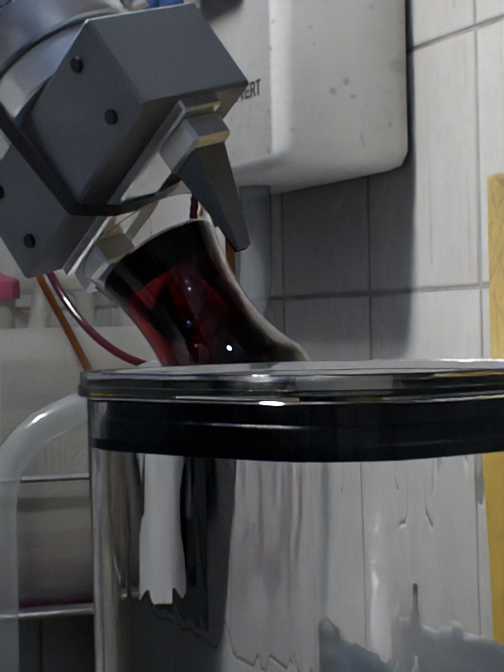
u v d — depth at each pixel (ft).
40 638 5.759
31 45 2.249
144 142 2.209
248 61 3.578
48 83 2.238
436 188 3.474
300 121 3.459
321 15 3.477
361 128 3.507
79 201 2.256
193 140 2.158
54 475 4.687
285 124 3.455
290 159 3.464
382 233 3.711
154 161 2.235
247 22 3.579
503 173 2.555
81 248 2.373
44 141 2.273
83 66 2.178
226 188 2.186
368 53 3.514
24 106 2.264
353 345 3.862
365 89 3.511
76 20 2.260
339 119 3.489
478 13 3.297
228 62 2.239
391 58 3.533
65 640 5.788
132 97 2.125
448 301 3.434
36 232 2.334
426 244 3.520
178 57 2.196
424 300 3.532
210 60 2.224
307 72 3.465
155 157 2.226
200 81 2.191
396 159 3.545
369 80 3.514
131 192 2.280
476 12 3.305
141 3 2.357
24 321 5.745
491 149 3.261
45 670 5.762
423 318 3.538
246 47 3.587
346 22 3.497
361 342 3.822
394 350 3.667
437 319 3.480
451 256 3.420
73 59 2.180
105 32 2.155
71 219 2.287
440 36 3.446
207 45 2.238
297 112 3.456
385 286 3.703
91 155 2.210
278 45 3.455
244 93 3.603
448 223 3.429
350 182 3.861
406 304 3.610
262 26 3.501
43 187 2.298
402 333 3.630
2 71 2.265
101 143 2.189
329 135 3.481
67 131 2.233
